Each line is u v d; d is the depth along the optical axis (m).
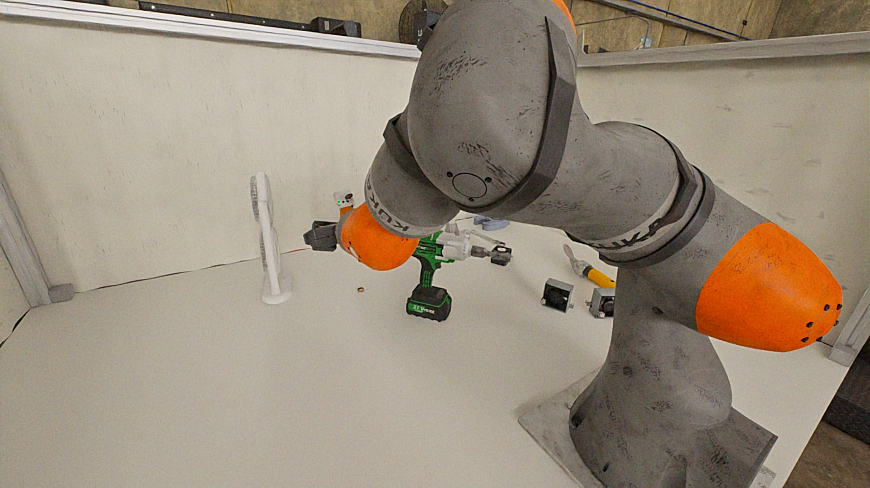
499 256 0.843
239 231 1.188
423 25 2.964
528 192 0.244
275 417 0.647
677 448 0.490
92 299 0.973
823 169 0.870
